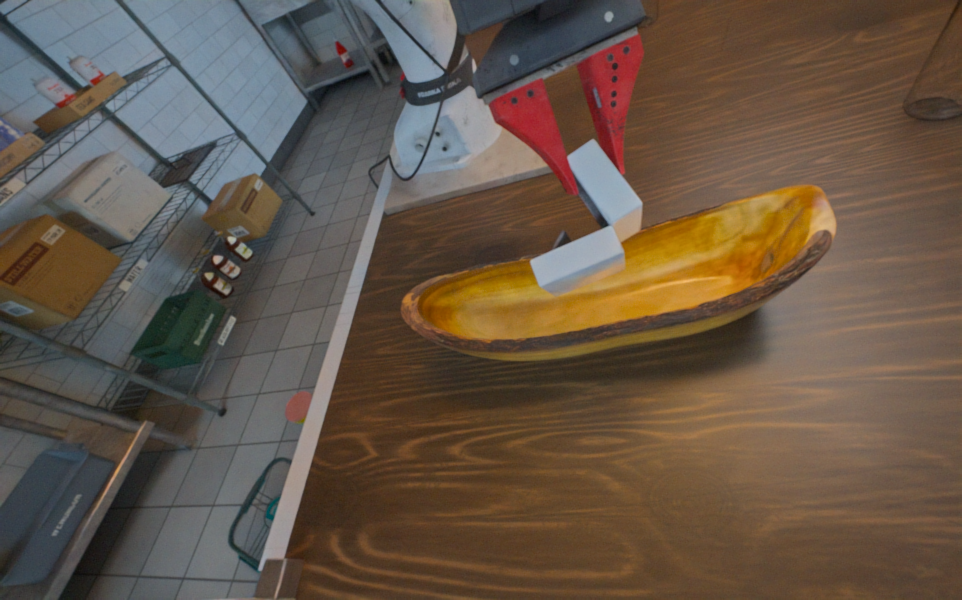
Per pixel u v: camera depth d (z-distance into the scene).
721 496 0.301
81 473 1.165
